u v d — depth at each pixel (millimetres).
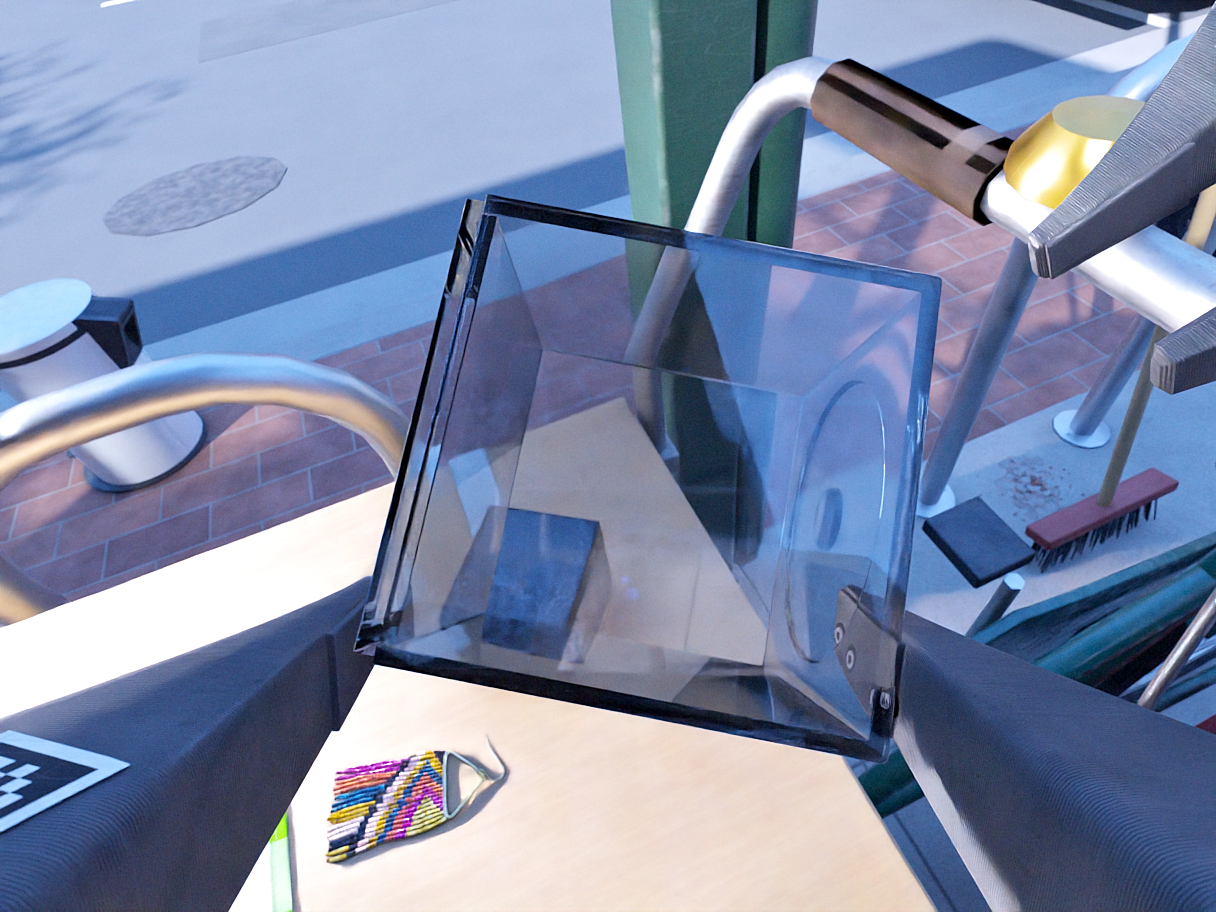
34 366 1326
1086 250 124
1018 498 1331
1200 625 217
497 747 388
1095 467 1360
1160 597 608
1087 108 226
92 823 53
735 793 359
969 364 1070
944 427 1185
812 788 357
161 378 546
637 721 389
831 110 332
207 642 453
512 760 382
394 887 347
